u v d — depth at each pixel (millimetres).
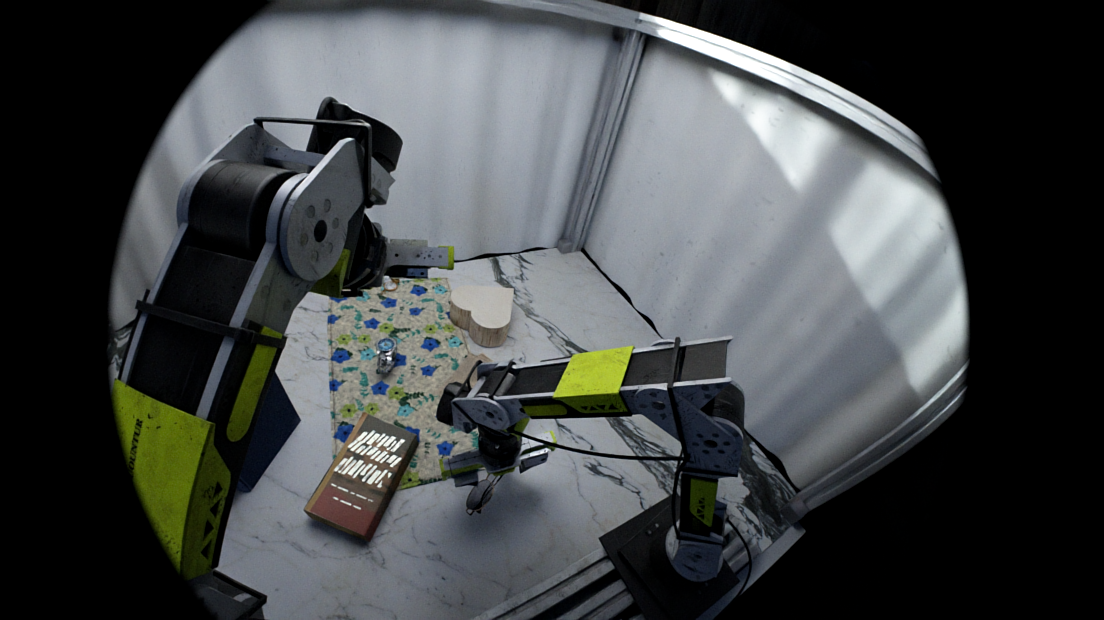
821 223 644
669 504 672
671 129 876
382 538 588
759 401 838
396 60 694
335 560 549
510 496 678
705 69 756
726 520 521
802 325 714
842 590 1459
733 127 738
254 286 158
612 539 611
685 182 881
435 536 607
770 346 793
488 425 469
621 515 689
